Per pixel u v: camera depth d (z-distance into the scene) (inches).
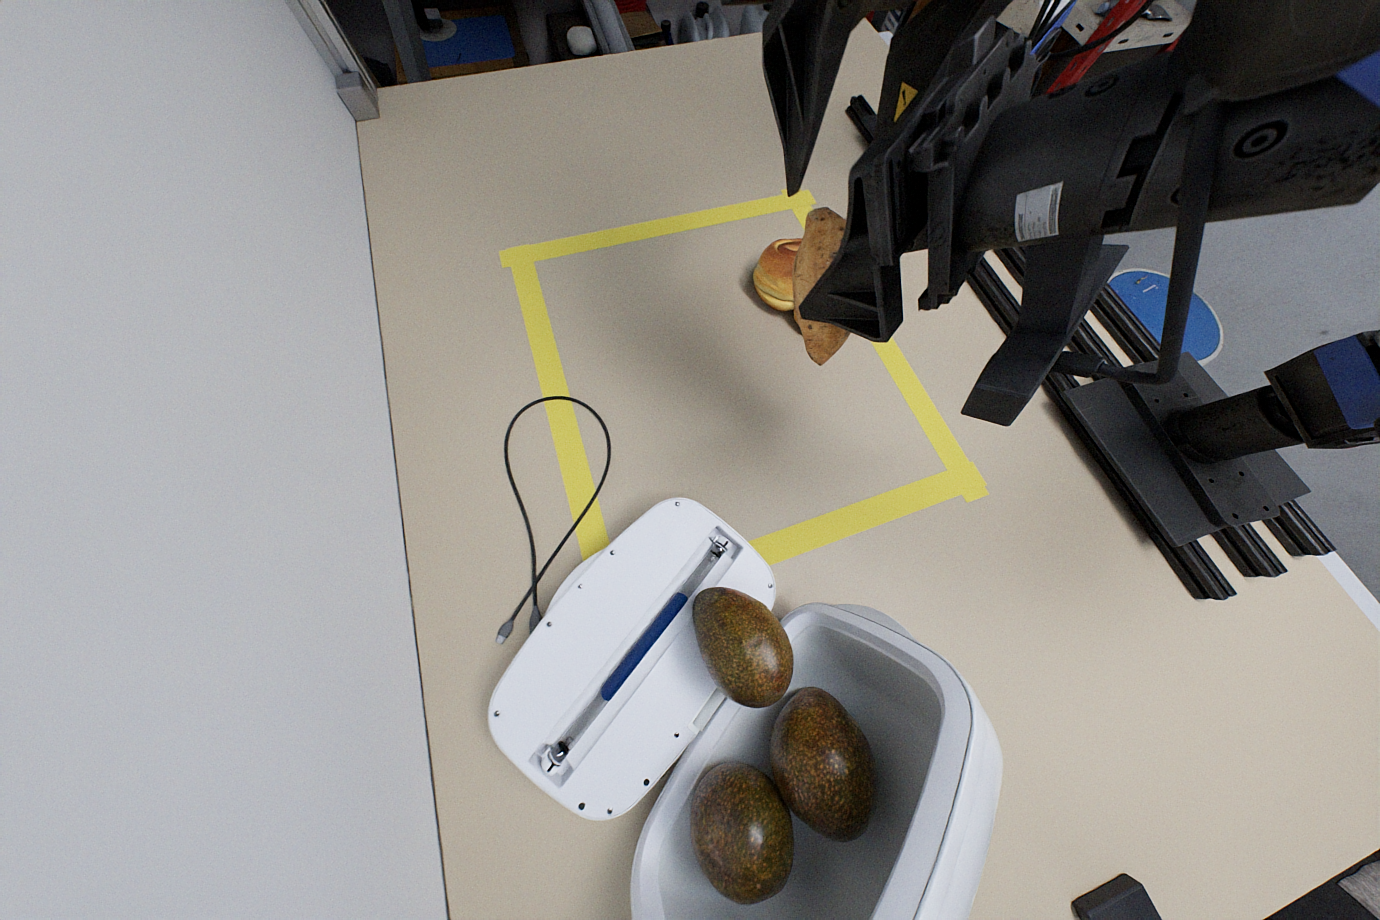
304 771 8.11
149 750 5.98
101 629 5.87
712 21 60.14
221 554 7.82
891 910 6.01
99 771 5.43
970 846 6.51
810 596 13.72
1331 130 3.84
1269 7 3.21
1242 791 12.28
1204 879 11.51
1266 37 3.35
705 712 11.51
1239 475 14.32
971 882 6.53
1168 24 34.06
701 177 20.43
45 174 6.91
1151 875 11.49
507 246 18.40
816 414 16.09
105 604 6.00
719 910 9.85
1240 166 4.33
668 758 11.17
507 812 11.40
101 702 5.65
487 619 13.08
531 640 11.09
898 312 8.22
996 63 5.77
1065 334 7.39
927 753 9.58
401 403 15.55
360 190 18.89
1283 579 14.56
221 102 11.63
